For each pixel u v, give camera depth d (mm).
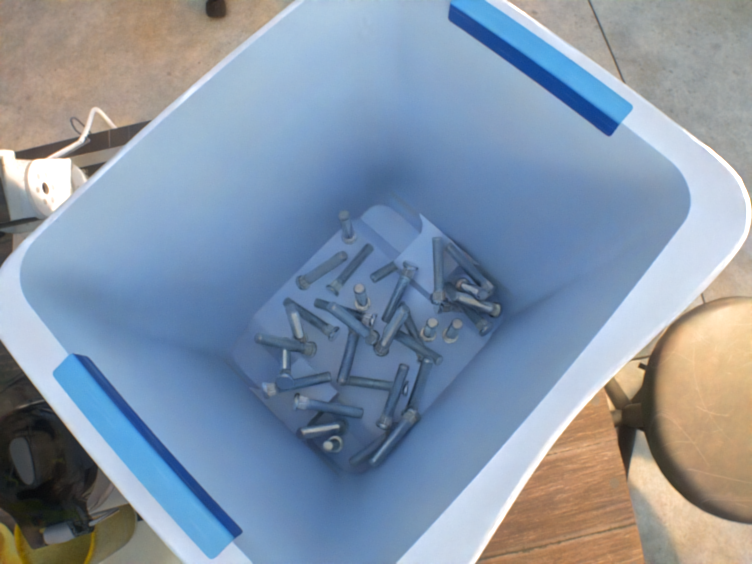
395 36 366
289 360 534
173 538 226
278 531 276
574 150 320
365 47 381
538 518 530
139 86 1524
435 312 565
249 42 296
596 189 331
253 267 499
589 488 536
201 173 344
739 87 1459
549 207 386
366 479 495
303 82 360
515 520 531
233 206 401
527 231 436
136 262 353
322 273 558
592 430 552
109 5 1619
